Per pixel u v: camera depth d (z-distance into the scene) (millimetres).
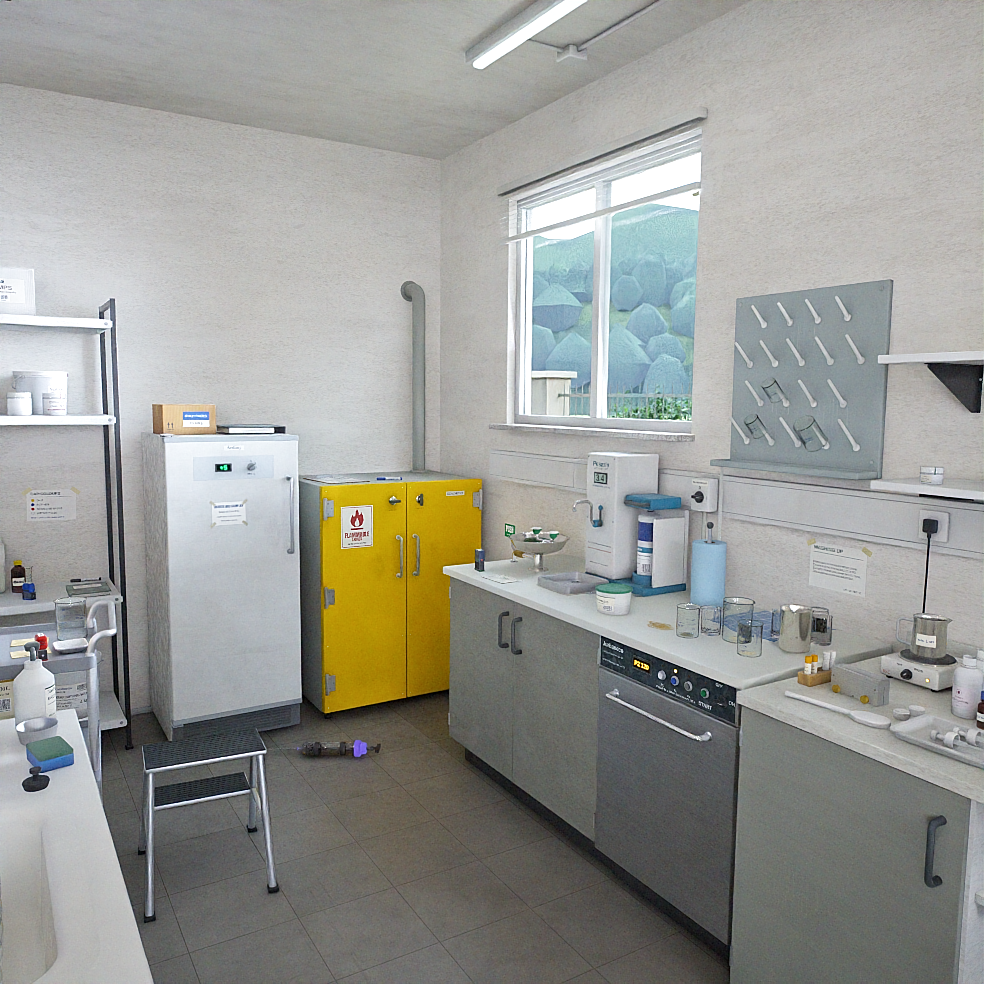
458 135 4425
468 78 3635
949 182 2343
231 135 4265
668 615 2855
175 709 3763
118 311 4071
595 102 3651
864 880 1836
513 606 3217
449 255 4843
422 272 4889
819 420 2719
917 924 1733
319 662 4192
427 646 4428
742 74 2951
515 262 4329
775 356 2858
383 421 4852
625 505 3252
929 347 2415
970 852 1651
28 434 3923
